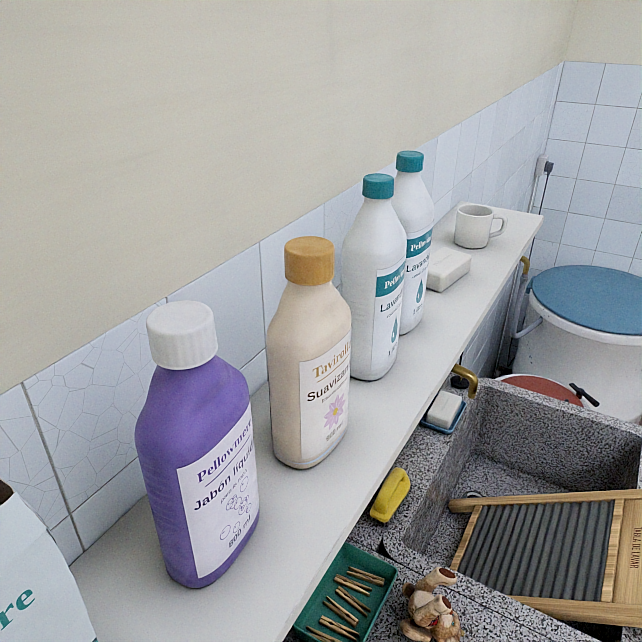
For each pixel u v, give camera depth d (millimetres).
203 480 409
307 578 479
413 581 1029
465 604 990
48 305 401
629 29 1977
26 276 379
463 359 1958
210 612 453
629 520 1126
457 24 986
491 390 1533
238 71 512
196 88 471
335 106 686
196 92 472
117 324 465
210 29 467
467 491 1541
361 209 632
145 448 387
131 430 517
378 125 811
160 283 497
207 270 551
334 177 734
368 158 811
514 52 1404
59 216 389
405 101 874
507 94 1468
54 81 359
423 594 917
